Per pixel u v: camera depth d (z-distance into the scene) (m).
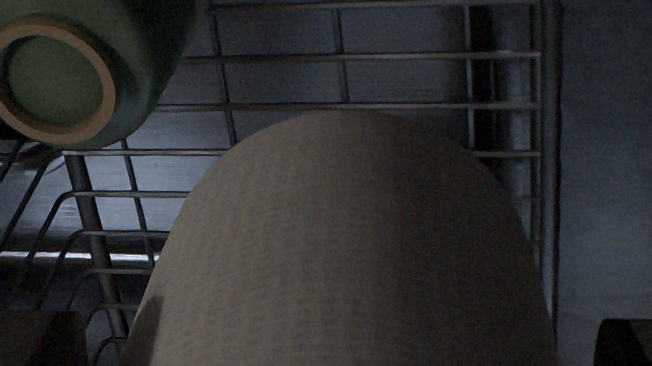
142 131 0.736
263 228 0.120
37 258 0.823
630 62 0.426
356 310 0.101
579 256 0.486
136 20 0.377
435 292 0.106
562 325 0.511
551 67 0.325
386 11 0.639
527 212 0.480
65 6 0.375
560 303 0.504
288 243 0.114
